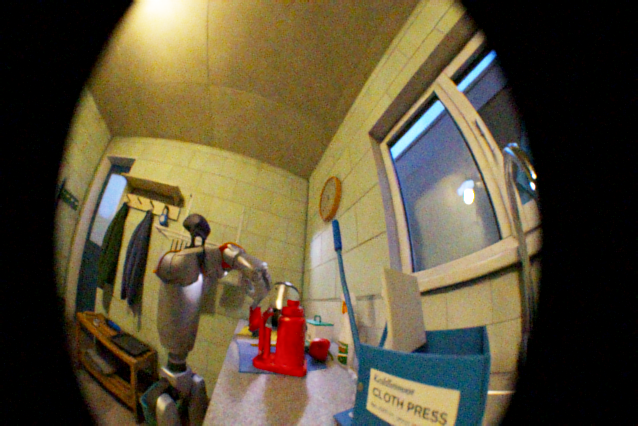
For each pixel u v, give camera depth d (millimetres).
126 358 418
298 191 1724
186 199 1194
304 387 294
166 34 343
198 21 389
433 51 236
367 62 655
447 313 255
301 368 365
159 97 749
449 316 247
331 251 1033
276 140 1387
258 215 1464
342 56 671
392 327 158
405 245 559
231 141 1389
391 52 493
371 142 741
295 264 1494
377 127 705
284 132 1301
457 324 215
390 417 99
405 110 550
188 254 293
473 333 100
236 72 795
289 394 258
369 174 726
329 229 1112
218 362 998
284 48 672
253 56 709
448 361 65
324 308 976
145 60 394
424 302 343
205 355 968
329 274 1007
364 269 680
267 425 158
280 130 1283
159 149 1133
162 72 573
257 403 208
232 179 1443
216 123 1178
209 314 1074
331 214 1059
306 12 462
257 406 199
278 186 1635
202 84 813
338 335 766
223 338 1072
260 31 563
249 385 262
